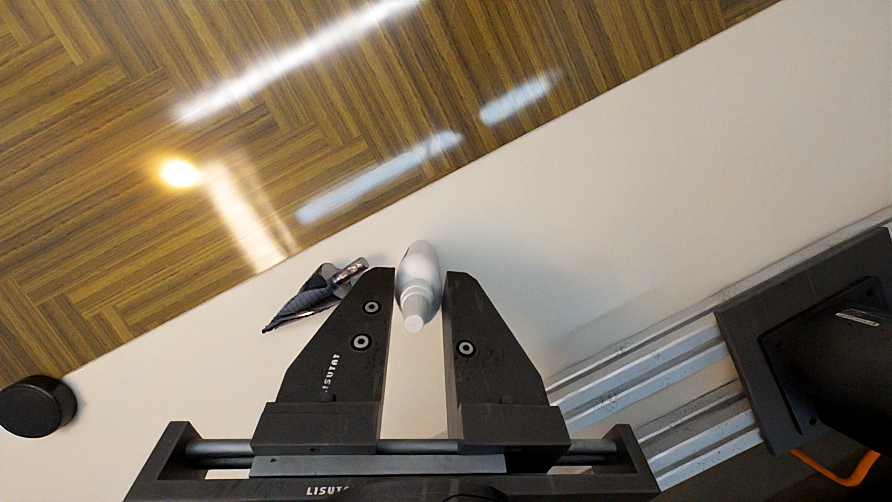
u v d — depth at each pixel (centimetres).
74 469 25.4
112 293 23.5
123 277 23.4
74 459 25.3
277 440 9.1
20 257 22.8
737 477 124.6
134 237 23.0
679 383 27.1
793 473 125.6
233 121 22.3
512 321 25.6
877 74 24.3
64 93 21.5
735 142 24.5
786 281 22.3
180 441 9.4
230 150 22.6
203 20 21.4
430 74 22.5
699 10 22.9
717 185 24.9
